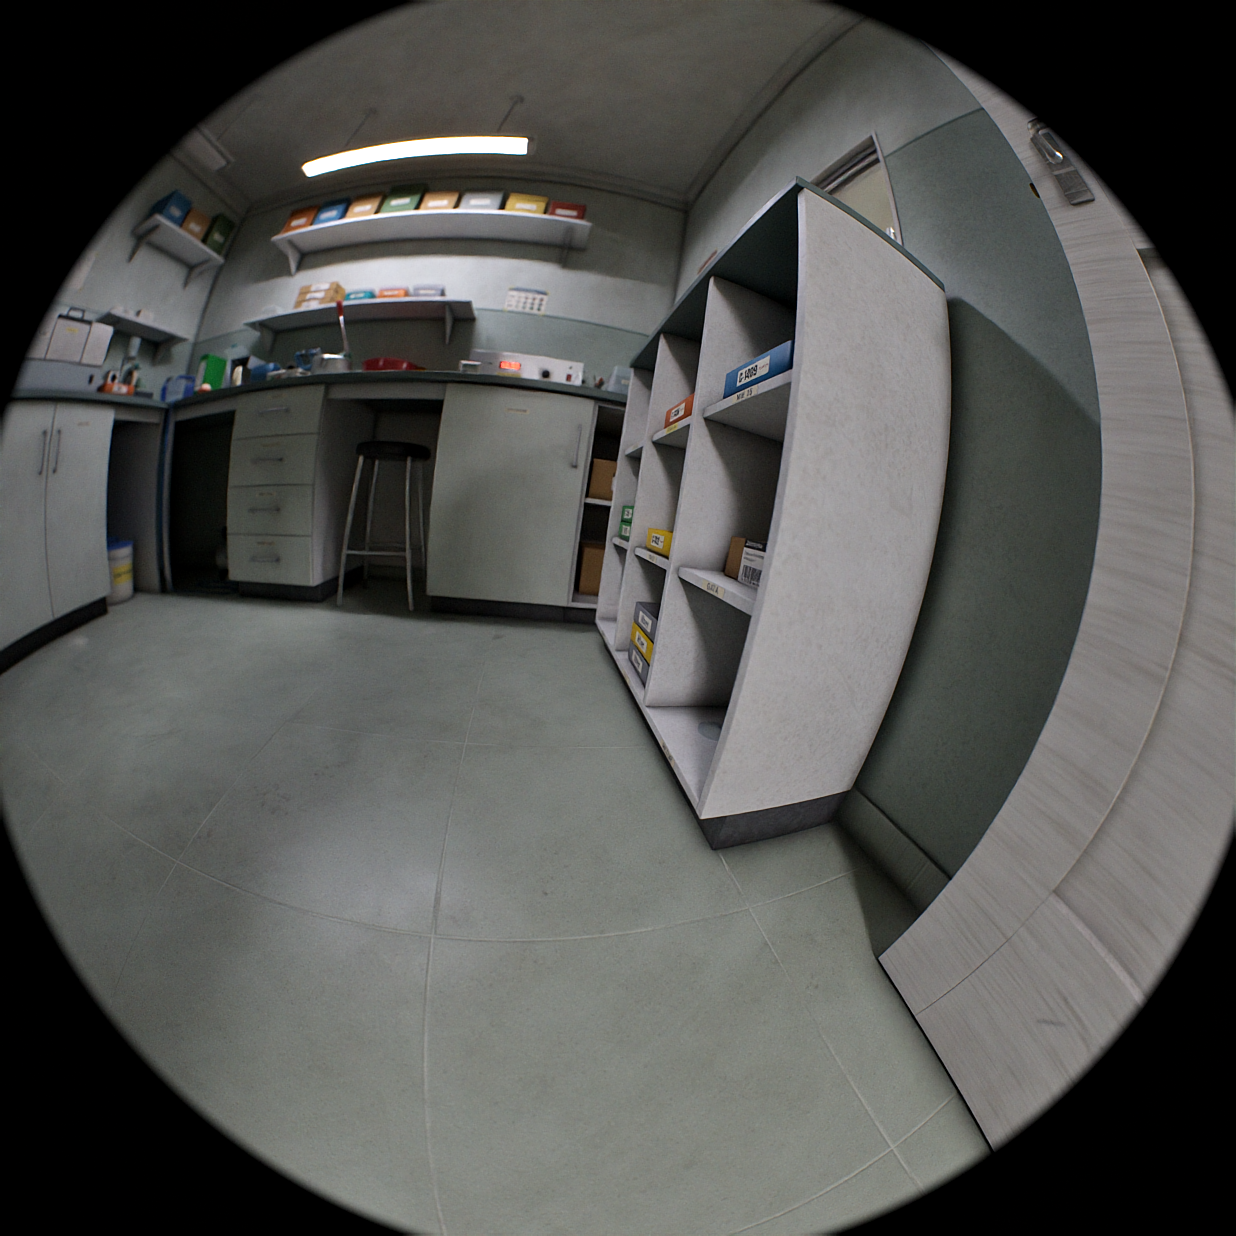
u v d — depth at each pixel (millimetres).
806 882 440
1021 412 273
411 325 1401
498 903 369
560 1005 255
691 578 609
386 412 1498
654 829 540
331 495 1230
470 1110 119
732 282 521
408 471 1247
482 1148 81
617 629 1000
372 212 922
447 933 310
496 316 1494
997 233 172
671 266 1567
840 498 373
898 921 343
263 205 679
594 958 319
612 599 1279
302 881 295
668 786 649
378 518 1647
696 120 735
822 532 380
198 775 346
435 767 587
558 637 1338
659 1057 205
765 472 648
